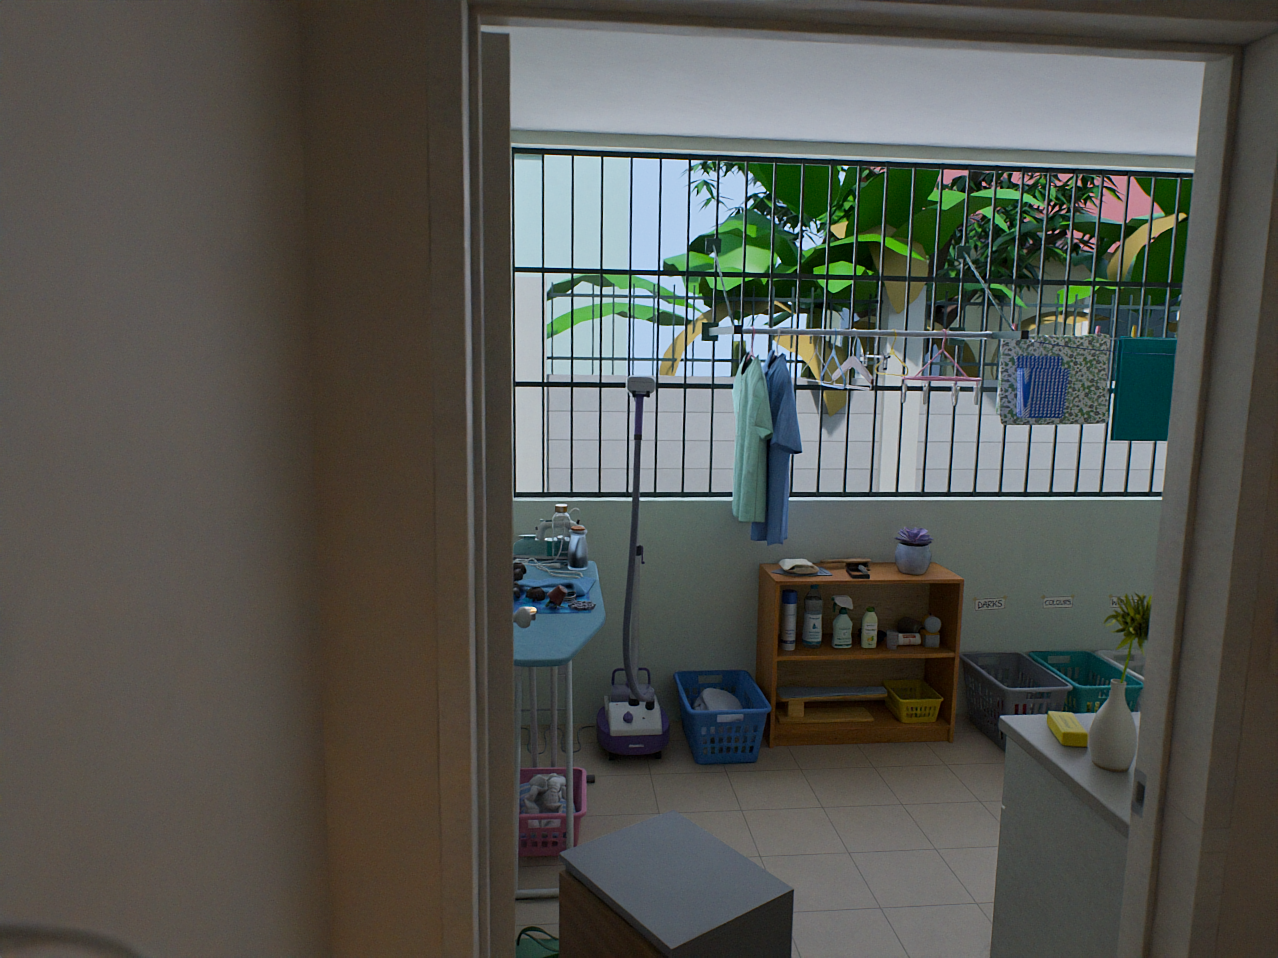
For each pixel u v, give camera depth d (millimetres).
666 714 3814
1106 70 2737
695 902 1837
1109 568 4160
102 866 558
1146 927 1339
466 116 1044
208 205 728
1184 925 1272
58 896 509
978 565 4093
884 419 6452
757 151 3731
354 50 988
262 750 864
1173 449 1295
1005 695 3718
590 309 6727
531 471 6252
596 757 3684
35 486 486
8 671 462
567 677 3095
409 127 1005
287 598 944
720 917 1790
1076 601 4167
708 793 3401
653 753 3728
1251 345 1151
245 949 817
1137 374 3890
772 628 3740
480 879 1223
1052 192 7312
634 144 3678
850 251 6462
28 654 479
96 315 550
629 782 3477
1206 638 1229
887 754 3753
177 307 668
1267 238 1125
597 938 1904
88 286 541
